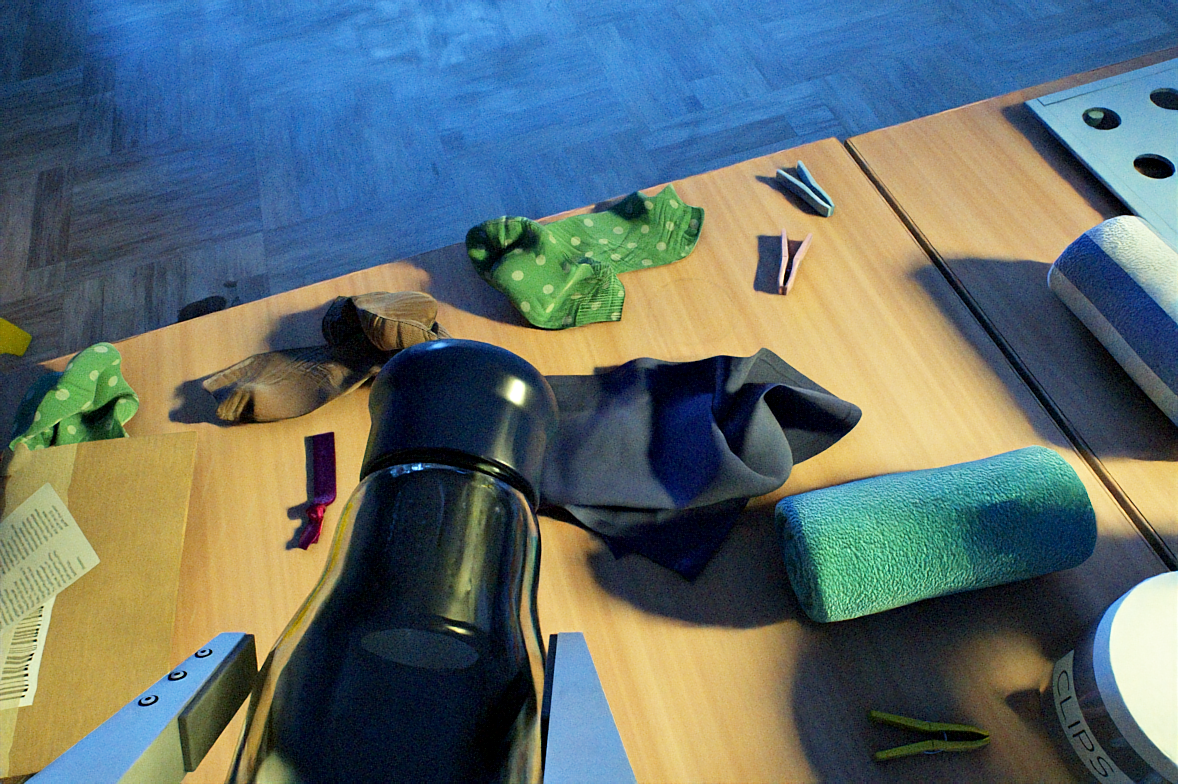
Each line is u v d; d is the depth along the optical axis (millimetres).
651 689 479
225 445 599
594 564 525
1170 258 534
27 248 1900
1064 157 698
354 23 2324
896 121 1909
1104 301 549
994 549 445
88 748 146
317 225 1864
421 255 692
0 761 461
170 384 635
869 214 678
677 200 677
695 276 655
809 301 632
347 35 2293
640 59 2120
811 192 682
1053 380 575
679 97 2020
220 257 1831
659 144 1927
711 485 519
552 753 145
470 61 2175
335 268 1783
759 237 673
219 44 2320
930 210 675
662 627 499
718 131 1937
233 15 2401
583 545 533
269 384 617
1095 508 520
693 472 532
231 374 630
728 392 543
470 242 648
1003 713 457
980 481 457
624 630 500
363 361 623
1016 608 489
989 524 445
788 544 479
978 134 722
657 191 713
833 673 476
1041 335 597
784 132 1917
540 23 2249
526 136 1982
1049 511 446
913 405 573
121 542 530
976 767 443
